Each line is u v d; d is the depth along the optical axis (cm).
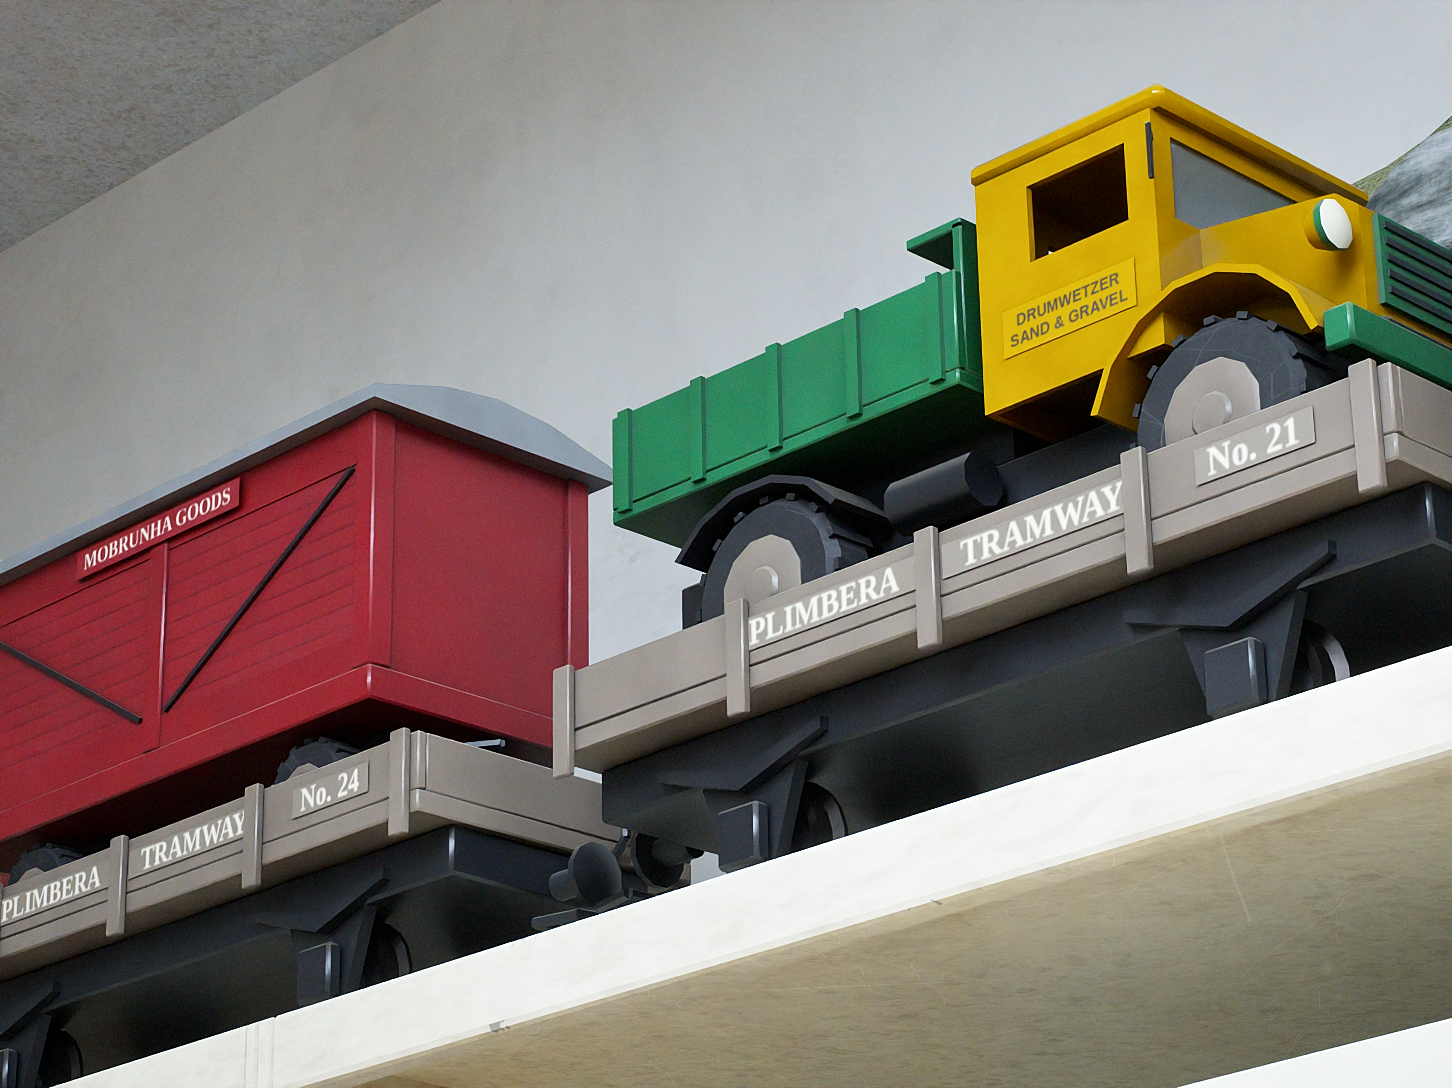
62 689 113.8
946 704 87.3
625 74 141.2
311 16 152.2
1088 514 83.6
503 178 145.1
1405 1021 96.4
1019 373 87.7
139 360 160.5
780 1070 100.0
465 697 105.0
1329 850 82.7
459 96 148.6
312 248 153.2
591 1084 101.1
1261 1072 77.9
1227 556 82.2
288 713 104.9
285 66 155.9
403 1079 100.4
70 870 109.1
